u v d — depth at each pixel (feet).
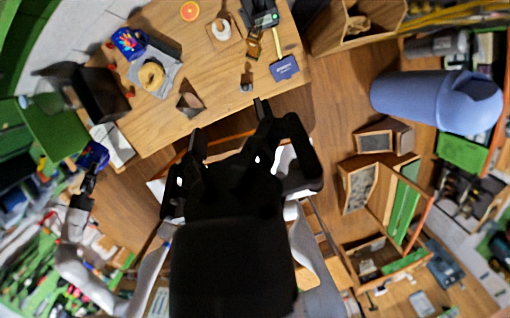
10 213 1.970
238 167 0.306
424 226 7.420
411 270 5.551
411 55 3.256
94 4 0.825
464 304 2.901
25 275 2.921
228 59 1.638
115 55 1.495
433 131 4.724
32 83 0.993
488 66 1.731
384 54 3.569
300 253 1.213
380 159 4.522
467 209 3.705
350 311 14.068
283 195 0.302
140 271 1.581
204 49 1.570
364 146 4.751
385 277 5.471
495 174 2.694
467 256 4.048
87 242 6.623
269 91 1.828
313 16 2.396
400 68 3.714
